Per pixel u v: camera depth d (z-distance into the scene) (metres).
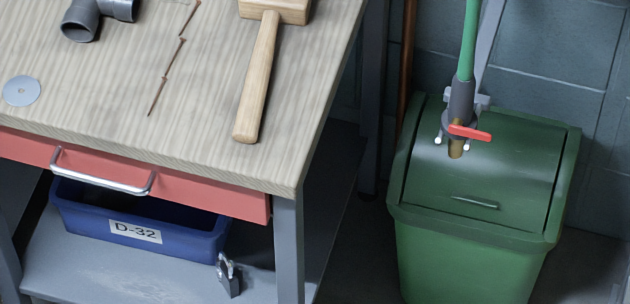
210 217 2.819
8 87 2.194
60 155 2.249
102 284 2.755
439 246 2.723
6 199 2.842
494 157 2.598
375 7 2.586
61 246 2.795
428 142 2.615
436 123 2.627
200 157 2.134
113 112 2.173
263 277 2.759
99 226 2.754
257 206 2.226
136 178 2.262
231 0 2.272
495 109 2.745
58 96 2.188
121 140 2.149
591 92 2.695
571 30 2.577
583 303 2.975
